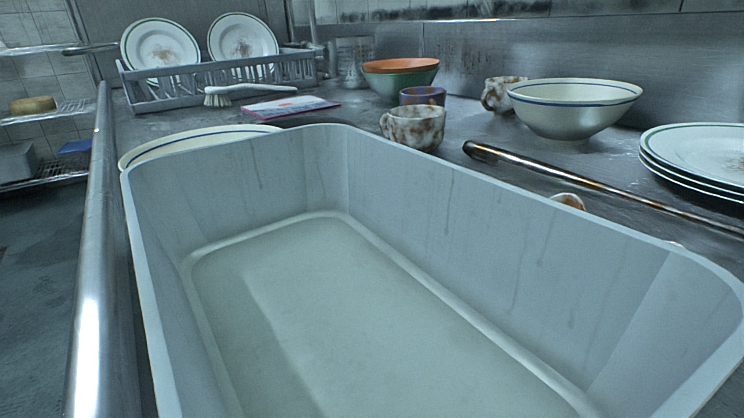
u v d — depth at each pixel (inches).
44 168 114.54
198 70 38.26
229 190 12.61
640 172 17.74
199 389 5.66
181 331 6.60
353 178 13.22
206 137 18.56
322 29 53.94
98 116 30.58
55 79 108.70
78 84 111.69
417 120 19.28
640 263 6.04
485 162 19.91
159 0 53.61
